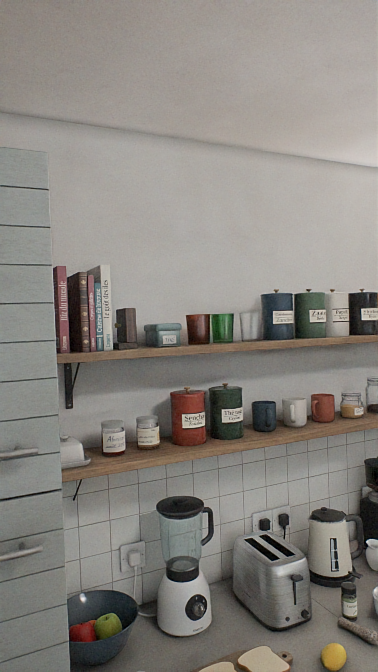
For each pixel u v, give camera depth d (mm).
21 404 865
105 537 1543
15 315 860
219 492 1724
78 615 1446
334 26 1055
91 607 1468
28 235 869
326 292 1944
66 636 901
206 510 1527
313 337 1691
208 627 1465
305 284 1898
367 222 2040
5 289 853
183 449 1461
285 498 1850
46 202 882
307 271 1902
